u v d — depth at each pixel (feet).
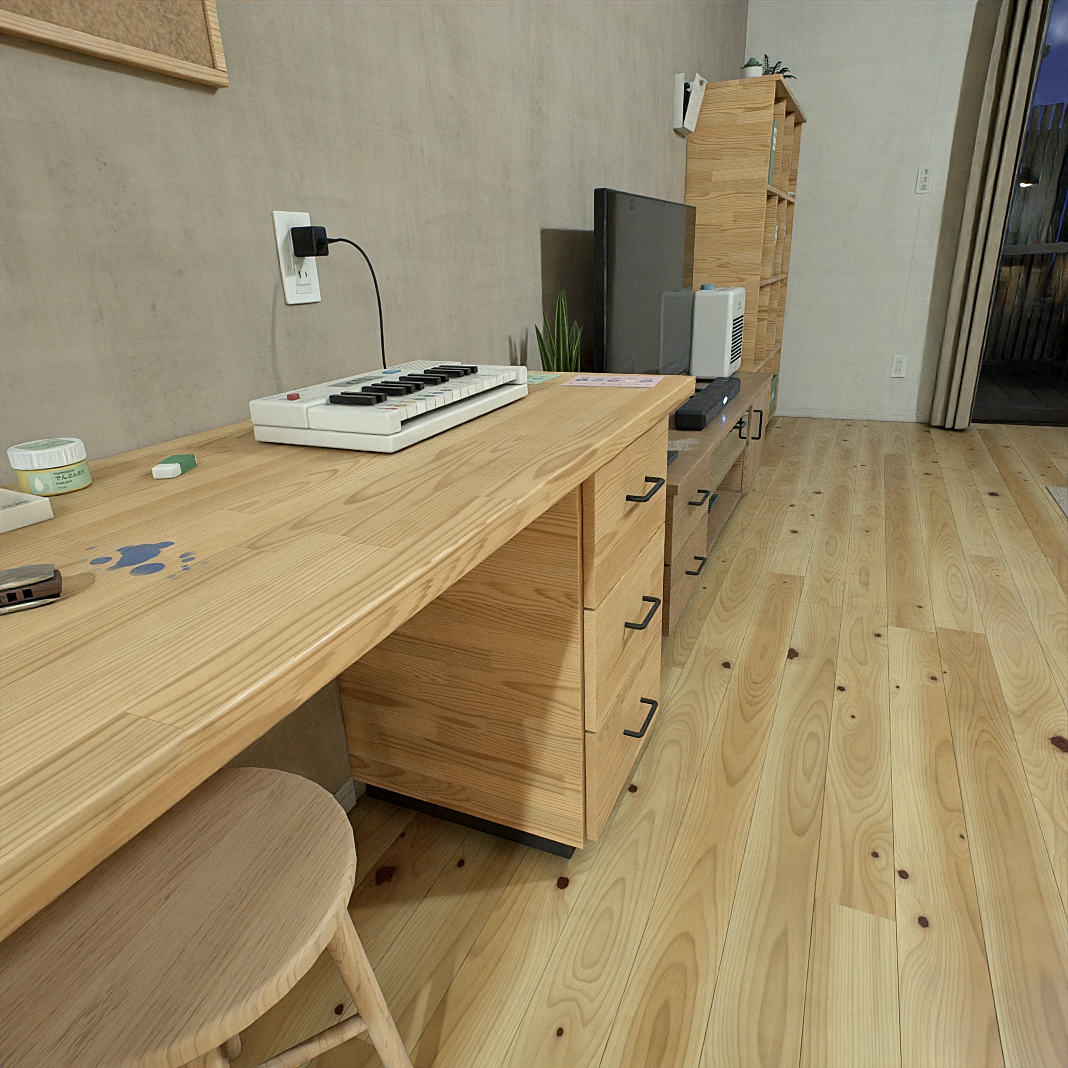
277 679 1.194
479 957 3.311
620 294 6.034
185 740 1.038
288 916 1.875
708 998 3.101
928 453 11.027
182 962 1.766
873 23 11.388
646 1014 3.044
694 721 4.909
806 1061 2.857
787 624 6.142
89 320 2.508
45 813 0.896
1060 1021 2.986
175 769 1.027
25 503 1.908
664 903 3.550
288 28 3.169
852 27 11.506
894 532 8.038
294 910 1.891
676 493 5.047
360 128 3.658
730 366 8.859
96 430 2.574
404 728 3.900
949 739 4.659
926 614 6.233
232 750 1.122
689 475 5.329
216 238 2.943
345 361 3.749
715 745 4.665
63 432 2.470
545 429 2.808
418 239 4.220
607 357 5.918
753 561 7.413
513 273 5.374
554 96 5.670
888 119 11.707
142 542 1.775
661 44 7.989
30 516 1.917
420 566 1.579
